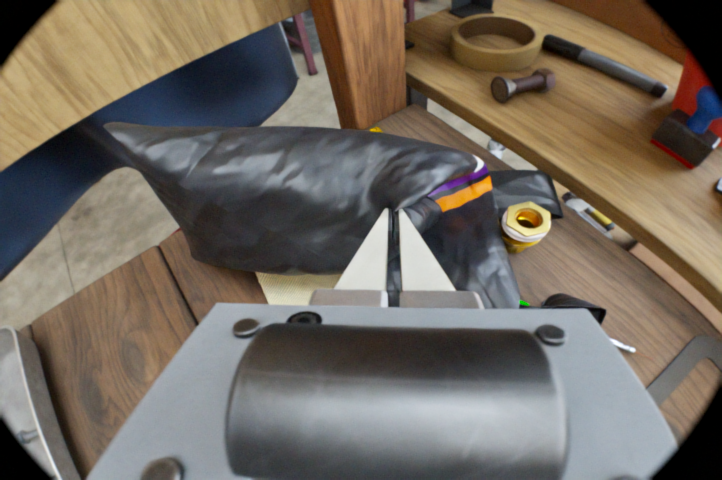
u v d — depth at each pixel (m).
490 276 0.209
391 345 0.051
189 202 0.184
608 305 0.226
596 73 0.317
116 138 0.165
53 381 0.251
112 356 0.257
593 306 0.190
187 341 0.072
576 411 0.051
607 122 0.283
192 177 0.174
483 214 0.242
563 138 0.280
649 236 0.230
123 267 0.299
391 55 0.291
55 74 0.190
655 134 0.256
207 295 0.273
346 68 0.277
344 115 0.345
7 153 0.206
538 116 0.296
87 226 1.488
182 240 0.304
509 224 0.222
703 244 0.216
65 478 0.179
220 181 0.176
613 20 0.350
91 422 0.231
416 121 0.339
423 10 2.035
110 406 0.236
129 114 0.287
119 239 1.418
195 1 0.206
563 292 0.235
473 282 0.208
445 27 0.388
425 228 0.231
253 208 0.184
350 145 0.194
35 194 0.347
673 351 0.203
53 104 0.204
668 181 0.245
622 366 0.058
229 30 0.235
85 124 0.278
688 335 0.205
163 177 0.173
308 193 0.183
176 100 0.316
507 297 0.200
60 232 1.506
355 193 0.192
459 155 0.207
